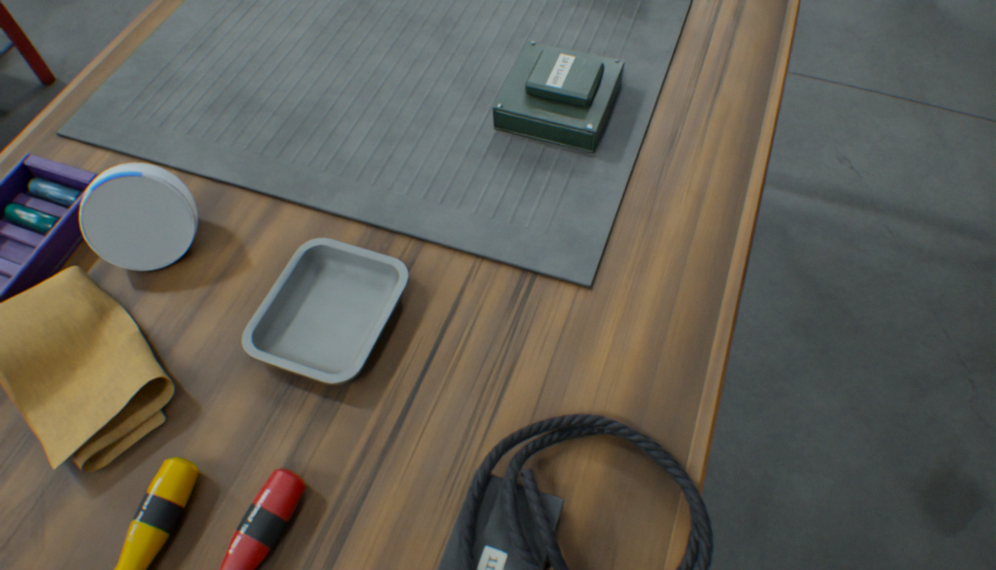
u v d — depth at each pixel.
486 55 0.789
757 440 1.462
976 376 1.533
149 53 0.804
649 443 0.515
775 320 1.625
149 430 0.543
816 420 1.485
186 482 0.503
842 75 2.102
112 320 0.598
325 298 0.609
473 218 0.656
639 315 0.599
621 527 0.500
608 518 0.503
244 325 0.600
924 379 1.533
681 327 0.591
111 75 0.784
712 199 0.671
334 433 0.543
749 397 1.517
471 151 0.706
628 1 0.841
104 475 0.526
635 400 0.554
